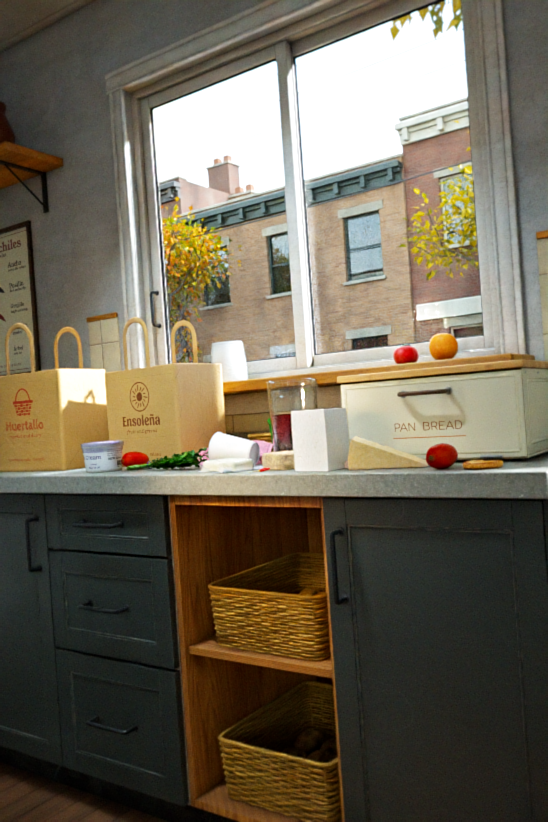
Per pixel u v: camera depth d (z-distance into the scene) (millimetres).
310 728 2123
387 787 1485
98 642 1952
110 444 1995
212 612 1899
